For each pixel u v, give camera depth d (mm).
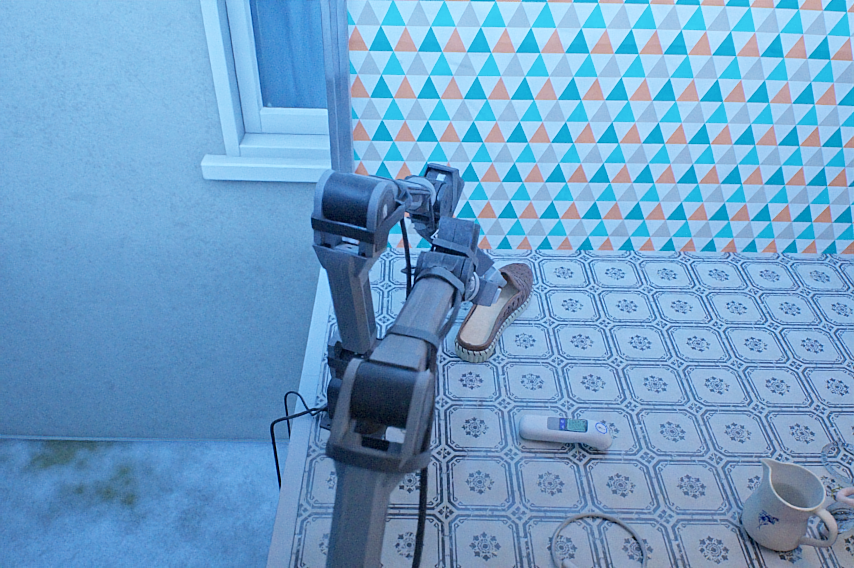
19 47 1473
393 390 686
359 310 925
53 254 1804
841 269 1461
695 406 1166
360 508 662
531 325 1314
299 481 1046
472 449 1090
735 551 965
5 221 1744
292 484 1042
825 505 1021
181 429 2218
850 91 1279
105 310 1918
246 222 1736
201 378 2077
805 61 1246
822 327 1321
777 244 1490
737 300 1379
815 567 945
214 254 1797
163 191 1685
